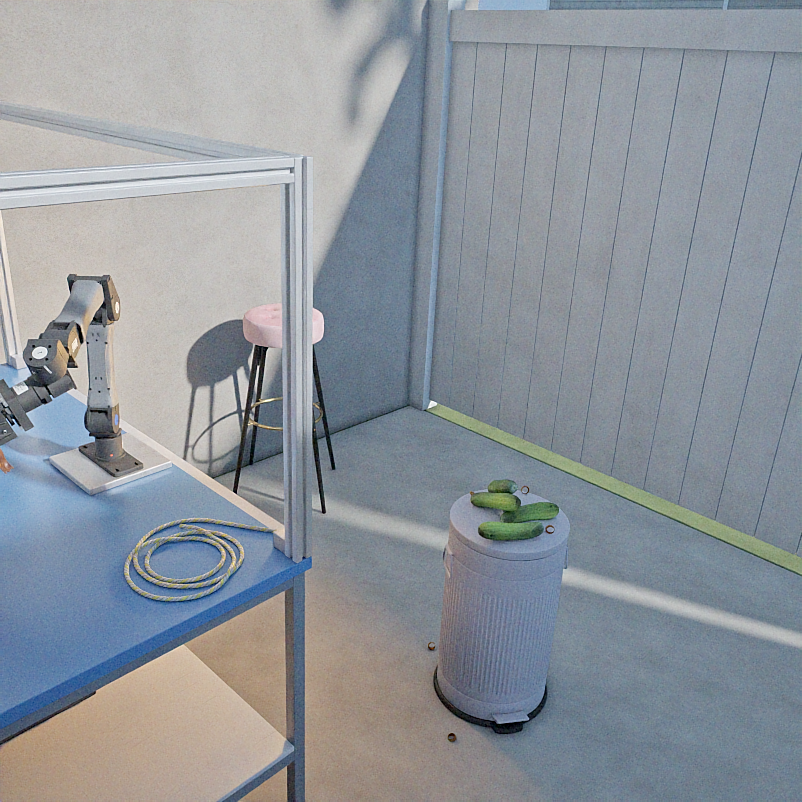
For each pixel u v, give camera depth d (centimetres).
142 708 186.3
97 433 186.2
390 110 342.6
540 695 220.6
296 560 157.8
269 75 294.7
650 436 321.3
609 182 306.0
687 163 282.8
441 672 223.3
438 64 344.1
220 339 315.9
